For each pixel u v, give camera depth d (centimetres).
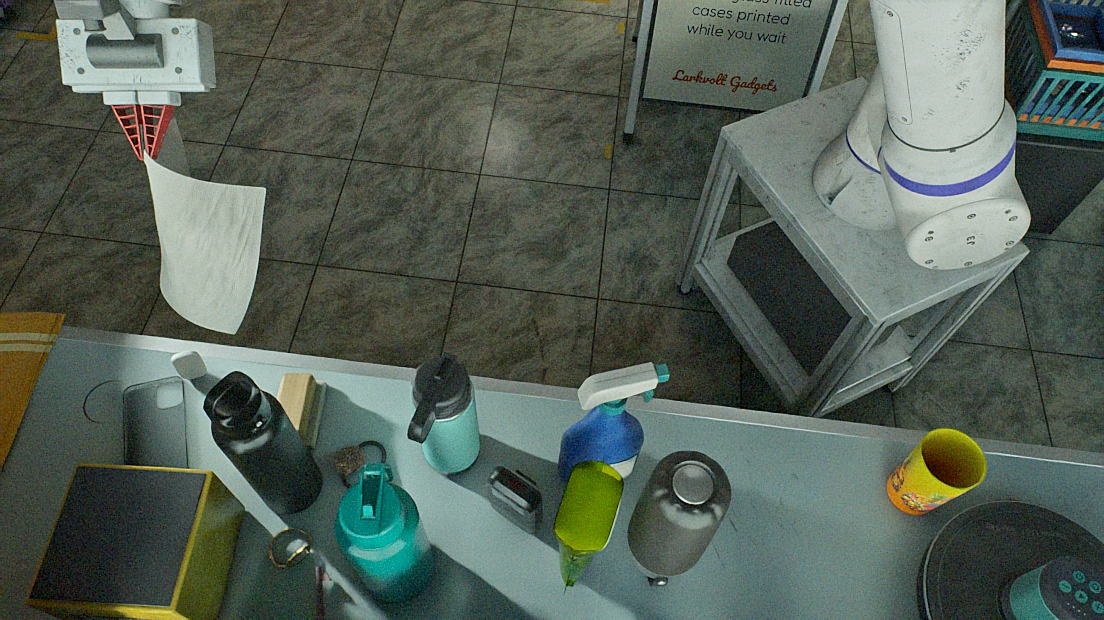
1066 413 177.9
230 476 107.3
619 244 197.6
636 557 91.8
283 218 198.1
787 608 101.0
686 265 182.5
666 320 186.8
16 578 99.6
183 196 78.5
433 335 182.6
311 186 203.7
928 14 81.1
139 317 182.3
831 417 175.5
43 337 116.3
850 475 110.4
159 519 90.1
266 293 186.8
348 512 81.8
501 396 114.7
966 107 92.1
